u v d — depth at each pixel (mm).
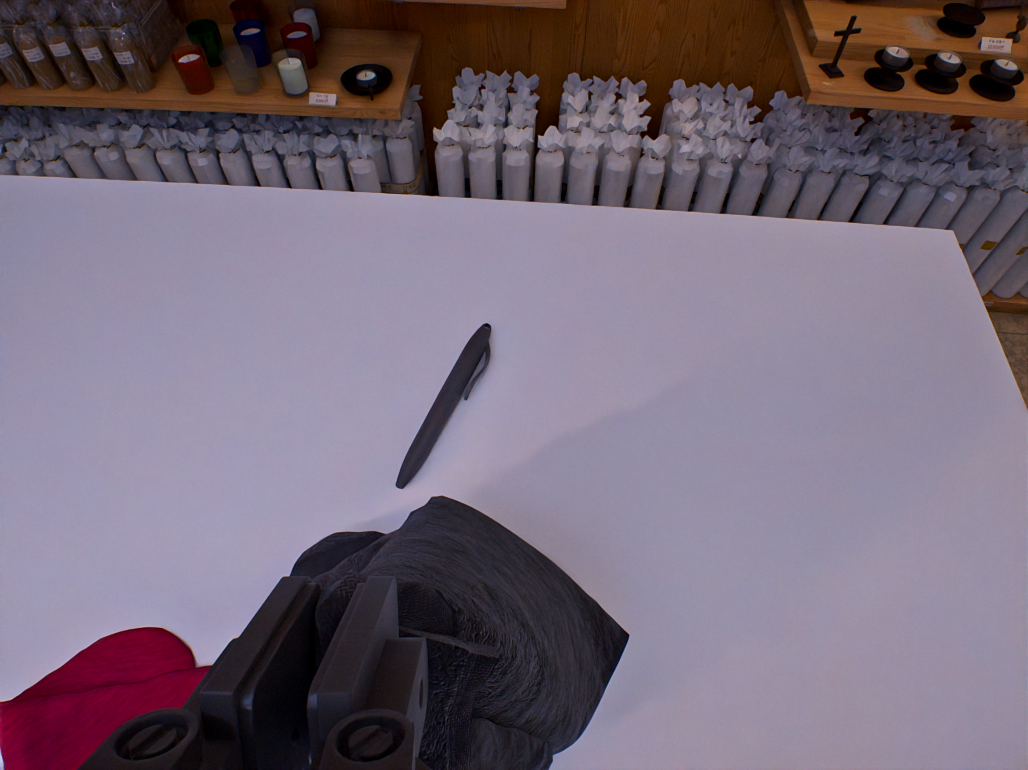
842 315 451
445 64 1439
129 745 88
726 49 1371
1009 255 1427
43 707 297
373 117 1244
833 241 491
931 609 341
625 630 334
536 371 420
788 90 1438
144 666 317
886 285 467
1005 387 421
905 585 348
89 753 293
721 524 366
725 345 435
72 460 379
